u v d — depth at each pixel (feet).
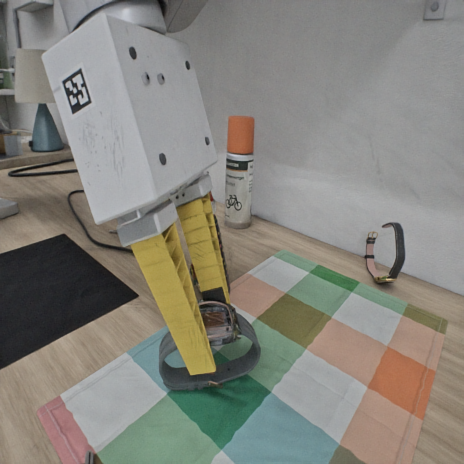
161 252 0.691
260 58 1.937
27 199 2.222
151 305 1.252
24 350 1.001
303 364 1.020
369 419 0.853
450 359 1.064
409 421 0.851
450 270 1.468
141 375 0.948
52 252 1.570
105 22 0.550
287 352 1.061
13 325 1.097
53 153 3.564
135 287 1.353
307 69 1.751
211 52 2.187
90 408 0.840
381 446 0.787
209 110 2.306
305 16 1.698
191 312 0.742
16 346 1.013
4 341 1.028
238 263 1.579
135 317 1.183
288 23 1.771
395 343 1.121
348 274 1.536
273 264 1.582
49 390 0.882
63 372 0.941
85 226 1.869
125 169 0.610
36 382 0.902
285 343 1.101
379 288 1.439
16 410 0.821
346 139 1.684
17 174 2.693
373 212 1.662
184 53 0.867
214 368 0.804
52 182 2.599
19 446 0.740
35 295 1.256
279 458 0.754
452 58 1.307
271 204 2.099
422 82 1.398
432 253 1.507
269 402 0.890
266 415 0.854
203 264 0.950
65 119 0.618
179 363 0.997
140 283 1.381
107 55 0.562
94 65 0.573
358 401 0.903
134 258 1.569
